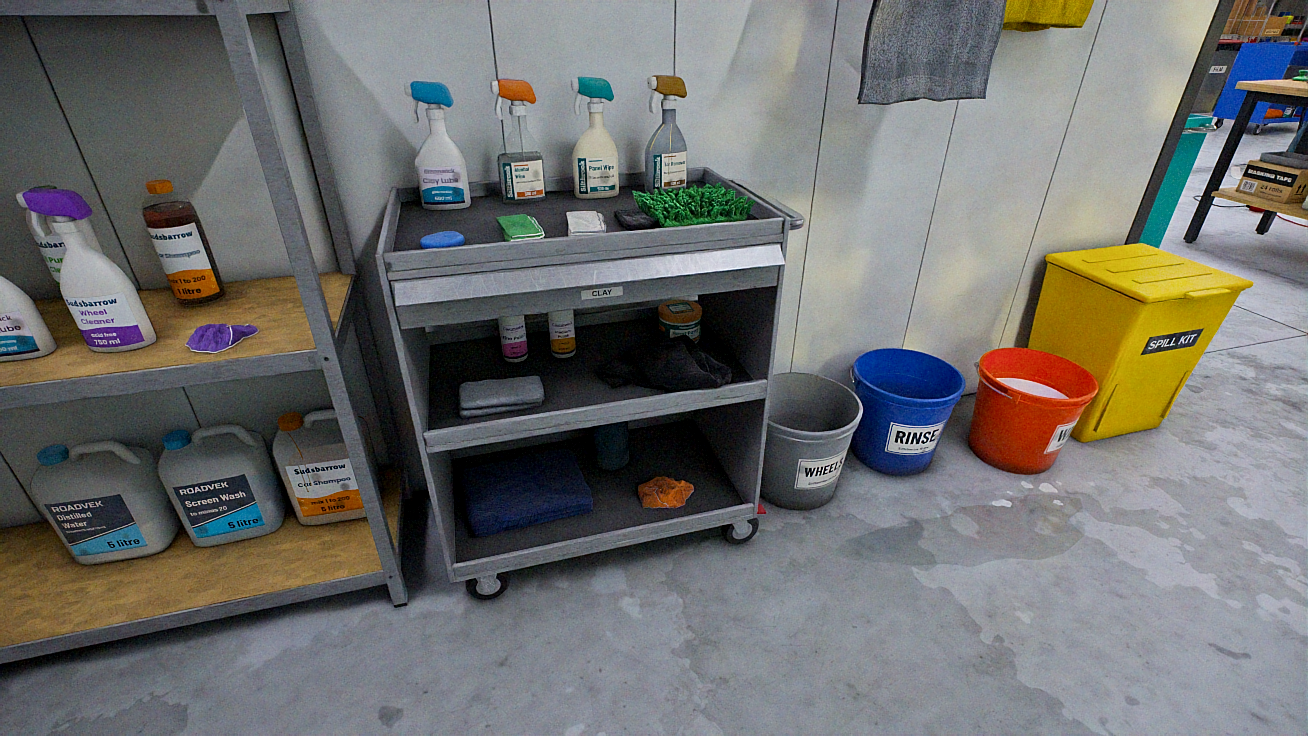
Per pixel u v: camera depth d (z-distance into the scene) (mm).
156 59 1180
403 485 1668
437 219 1260
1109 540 1653
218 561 1425
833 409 1810
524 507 1491
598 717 1242
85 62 1154
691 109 1501
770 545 1635
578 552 1435
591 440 1666
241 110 1255
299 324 1209
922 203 1813
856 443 1924
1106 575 1553
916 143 1714
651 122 1490
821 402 1833
